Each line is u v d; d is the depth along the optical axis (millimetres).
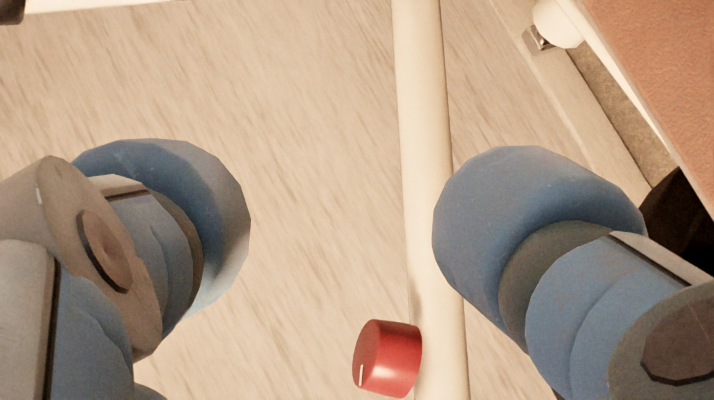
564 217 174
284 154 1379
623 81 949
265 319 1288
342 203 1376
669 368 134
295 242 1337
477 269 177
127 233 135
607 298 150
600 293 153
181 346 1246
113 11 1387
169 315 146
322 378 1280
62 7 876
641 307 146
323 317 1310
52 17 1359
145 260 136
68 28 1360
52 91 1321
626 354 140
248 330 1277
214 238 167
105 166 167
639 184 1505
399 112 941
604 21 449
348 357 1299
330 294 1324
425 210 901
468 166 190
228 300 1284
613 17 444
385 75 1468
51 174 123
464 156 1454
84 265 119
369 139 1422
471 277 179
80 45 1356
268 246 1325
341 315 1317
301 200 1361
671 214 970
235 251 176
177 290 147
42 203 118
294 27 1456
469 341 1352
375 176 1404
